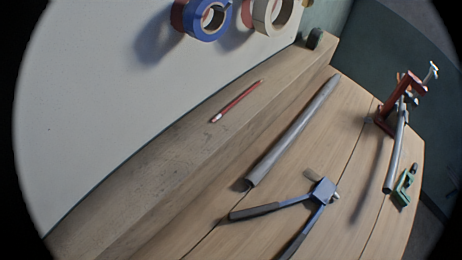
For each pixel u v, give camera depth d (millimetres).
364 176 523
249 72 501
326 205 464
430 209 1317
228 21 235
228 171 493
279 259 356
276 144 524
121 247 270
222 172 490
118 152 272
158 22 201
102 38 155
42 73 113
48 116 140
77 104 170
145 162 330
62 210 206
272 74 508
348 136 606
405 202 447
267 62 537
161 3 186
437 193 1194
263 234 410
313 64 584
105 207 268
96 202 269
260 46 433
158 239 371
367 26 1077
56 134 159
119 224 258
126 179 305
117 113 232
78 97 167
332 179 509
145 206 285
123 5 150
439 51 749
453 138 906
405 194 458
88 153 218
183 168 335
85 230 234
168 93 296
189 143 365
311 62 572
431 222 1232
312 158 542
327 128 613
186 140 368
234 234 404
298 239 385
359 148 583
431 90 939
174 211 381
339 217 445
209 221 415
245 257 375
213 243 386
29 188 136
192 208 427
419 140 653
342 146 579
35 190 147
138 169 320
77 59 143
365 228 427
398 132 524
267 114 494
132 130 274
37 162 143
